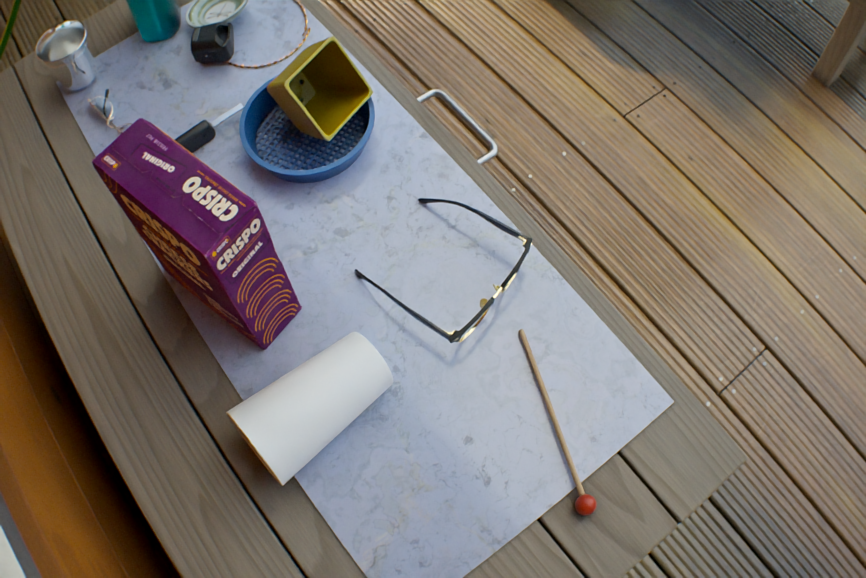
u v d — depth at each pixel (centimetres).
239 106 87.8
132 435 71.4
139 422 72.1
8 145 88.1
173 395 73.4
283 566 66.1
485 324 76.8
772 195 150.6
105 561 69.2
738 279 141.6
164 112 89.5
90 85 92.0
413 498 68.9
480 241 81.1
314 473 69.9
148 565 82.5
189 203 58.3
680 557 118.2
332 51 82.3
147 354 75.4
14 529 41.5
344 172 85.1
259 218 59.9
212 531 67.4
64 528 64.3
